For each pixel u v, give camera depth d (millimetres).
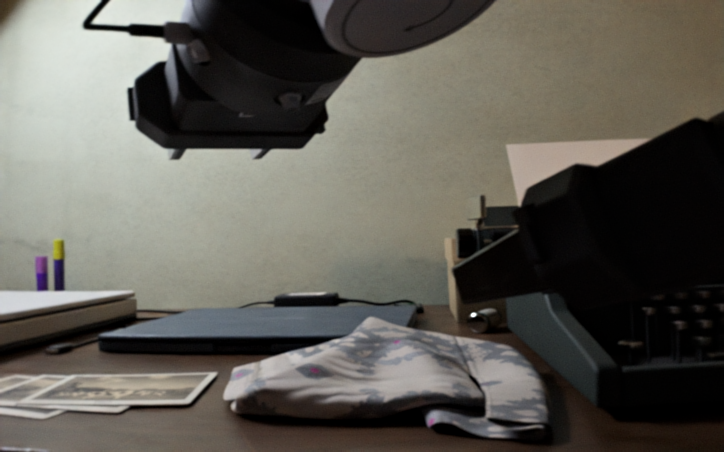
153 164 1027
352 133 981
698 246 159
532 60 947
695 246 160
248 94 248
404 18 173
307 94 252
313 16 209
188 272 1006
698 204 158
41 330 598
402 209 961
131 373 464
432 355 389
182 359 520
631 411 318
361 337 430
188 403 363
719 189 154
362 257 966
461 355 420
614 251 174
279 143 346
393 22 174
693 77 909
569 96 935
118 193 1033
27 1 1087
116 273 1024
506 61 952
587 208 177
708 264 160
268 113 264
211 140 322
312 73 232
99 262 1030
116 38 1053
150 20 1045
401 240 958
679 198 163
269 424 324
